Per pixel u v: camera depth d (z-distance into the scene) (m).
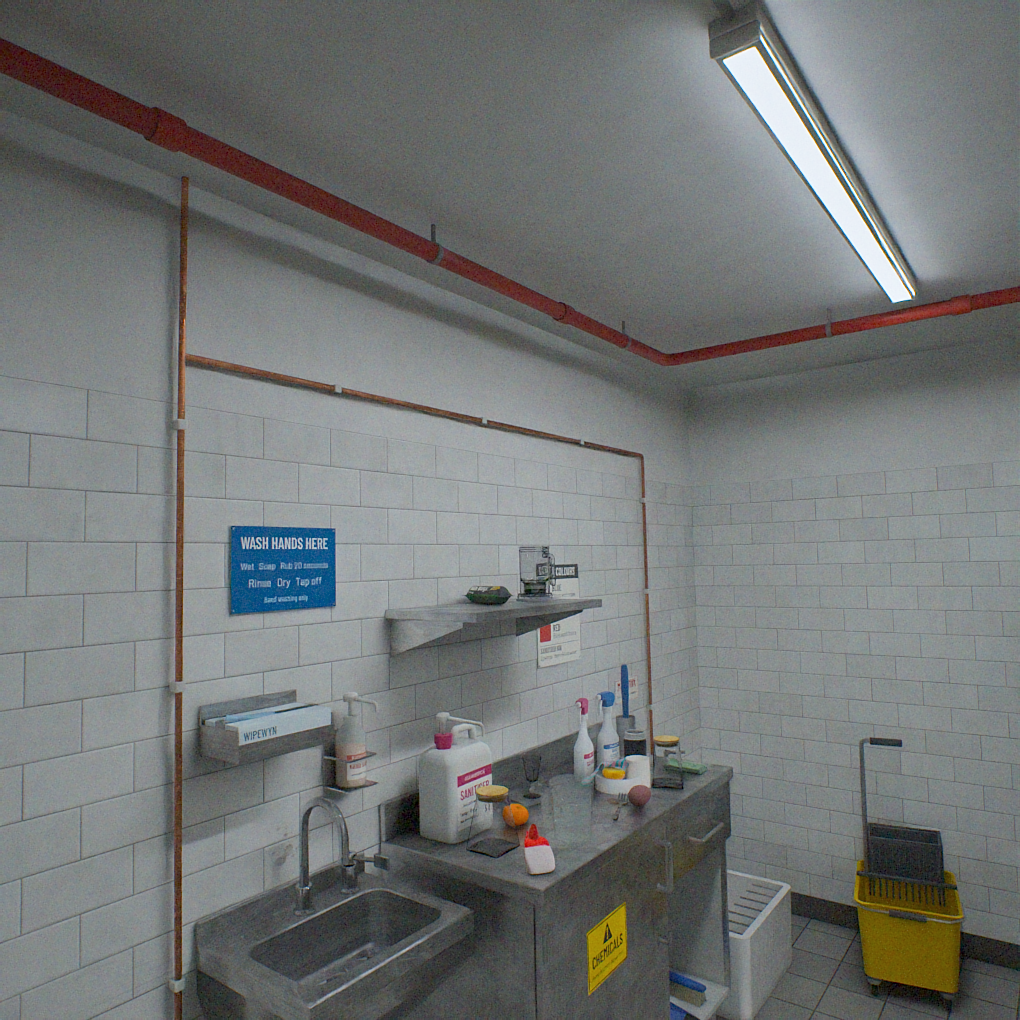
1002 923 2.882
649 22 1.172
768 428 3.533
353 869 1.785
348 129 1.448
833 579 3.326
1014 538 2.921
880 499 3.223
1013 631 2.909
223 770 1.623
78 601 1.406
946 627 3.049
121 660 1.463
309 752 1.808
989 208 1.833
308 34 1.182
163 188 1.592
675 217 1.858
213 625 1.626
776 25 1.183
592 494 2.967
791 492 3.455
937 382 3.109
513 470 2.551
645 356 2.781
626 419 3.239
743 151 1.557
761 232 1.953
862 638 3.242
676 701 3.471
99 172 1.484
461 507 2.320
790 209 1.825
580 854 1.841
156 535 1.536
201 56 1.226
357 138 1.480
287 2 1.112
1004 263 2.189
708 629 3.668
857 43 1.228
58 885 1.346
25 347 1.358
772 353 3.134
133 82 1.287
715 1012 2.522
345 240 1.949
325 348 1.924
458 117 1.417
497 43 1.214
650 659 3.217
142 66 1.246
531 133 1.477
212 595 1.629
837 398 3.349
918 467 3.139
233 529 1.671
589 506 2.943
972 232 1.971
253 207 1.756
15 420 1.338
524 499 2.592
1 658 1.297
